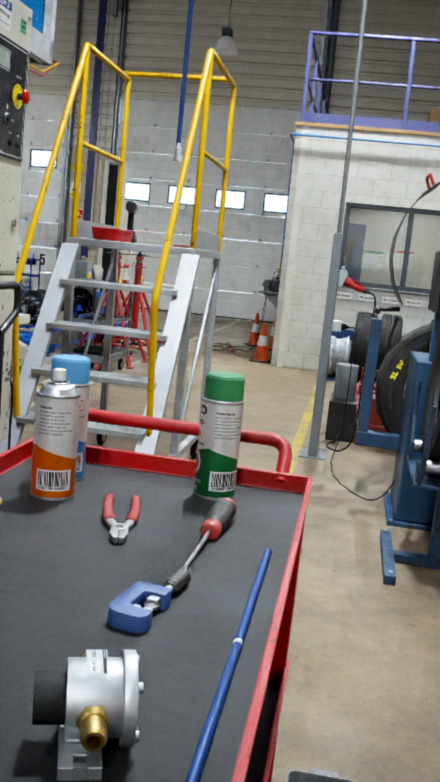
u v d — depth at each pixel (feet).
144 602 2.758
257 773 3.618
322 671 8.120
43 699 1.857
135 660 1.919
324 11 52.364
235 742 2.018
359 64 16.214
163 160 55.672
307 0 52.509
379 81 52.542
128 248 13.514
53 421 3.726
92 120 56.295
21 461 4.422
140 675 2.301
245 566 3.220
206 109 12.948
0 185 7.403
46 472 3.770
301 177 31.096
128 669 1.890
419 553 11.933
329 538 12.231
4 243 7.653
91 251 57.814
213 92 54.542
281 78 53.720
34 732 1.972
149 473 4.443
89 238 14.515
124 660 1.917
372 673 8.170
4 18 7.029
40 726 2.000
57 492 3.796
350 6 52.098
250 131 54.326
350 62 52.674
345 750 6.778
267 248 55.378
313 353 32.096
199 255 13.707
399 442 14.281
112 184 34.873
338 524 12.952
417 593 10.393
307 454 17.514
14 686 2.171
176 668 2.362
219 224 15.676
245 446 17.810
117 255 16.160
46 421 3.730
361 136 30.459
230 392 3.976
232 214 55.430
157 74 15.427
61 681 1.889
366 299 31.357
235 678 2.337
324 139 30.717
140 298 31.169
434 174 30.210
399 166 30.389
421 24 51.506
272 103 53.975
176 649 2.478
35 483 3.805
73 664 1.903
